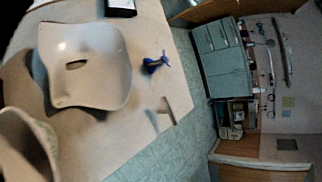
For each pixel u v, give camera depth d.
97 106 0.141
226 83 1.721
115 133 0.176
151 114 0.236
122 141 0.185
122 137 0.186
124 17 0.166
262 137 2.013
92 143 0.144
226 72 1.635
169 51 0.275
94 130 0.148
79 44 0.110
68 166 0.107
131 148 0.199
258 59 1.575
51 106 0.092
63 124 0.108
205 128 2.088
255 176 1.615
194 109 1.792
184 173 1.602
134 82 0.203
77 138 0.125
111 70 0.154
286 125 1.679
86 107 0.138
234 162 1.845
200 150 1.955
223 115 2.135
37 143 0.067
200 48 1.681
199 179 1.975
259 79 1.735
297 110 1.411
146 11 0.205
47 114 0.087
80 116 0.130
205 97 2.094
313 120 1.170
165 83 0.266
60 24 0.061
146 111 0.226
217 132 2.579
